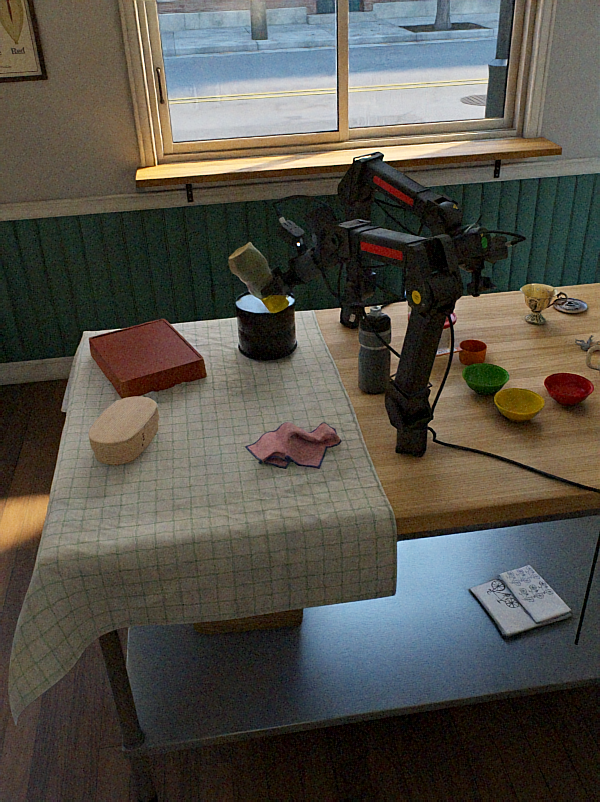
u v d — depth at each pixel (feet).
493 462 4.967
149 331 6.412
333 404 5.629
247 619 6.324
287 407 5.616
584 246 12.053
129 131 10.180
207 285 11.434
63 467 5.051
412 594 6.698
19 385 11.723
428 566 6.981
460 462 4.980
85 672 7.114
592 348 5.715
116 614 4.588
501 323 6.665
